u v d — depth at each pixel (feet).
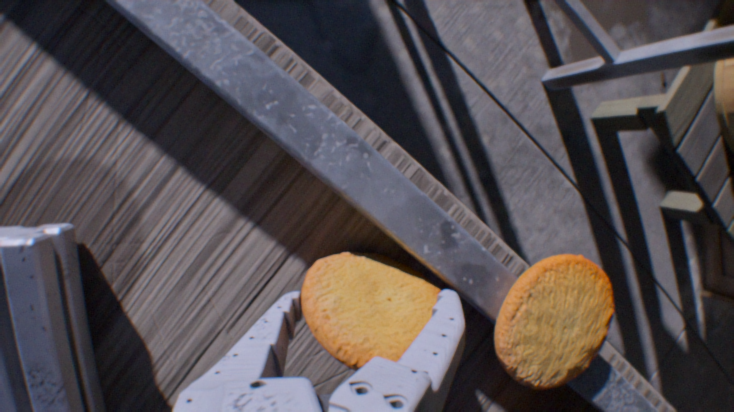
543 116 3.678
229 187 0.652
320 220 0.690
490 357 0.795
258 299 0.683
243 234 0.665
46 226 0.571
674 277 4.302
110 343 0.636
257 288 0.680
